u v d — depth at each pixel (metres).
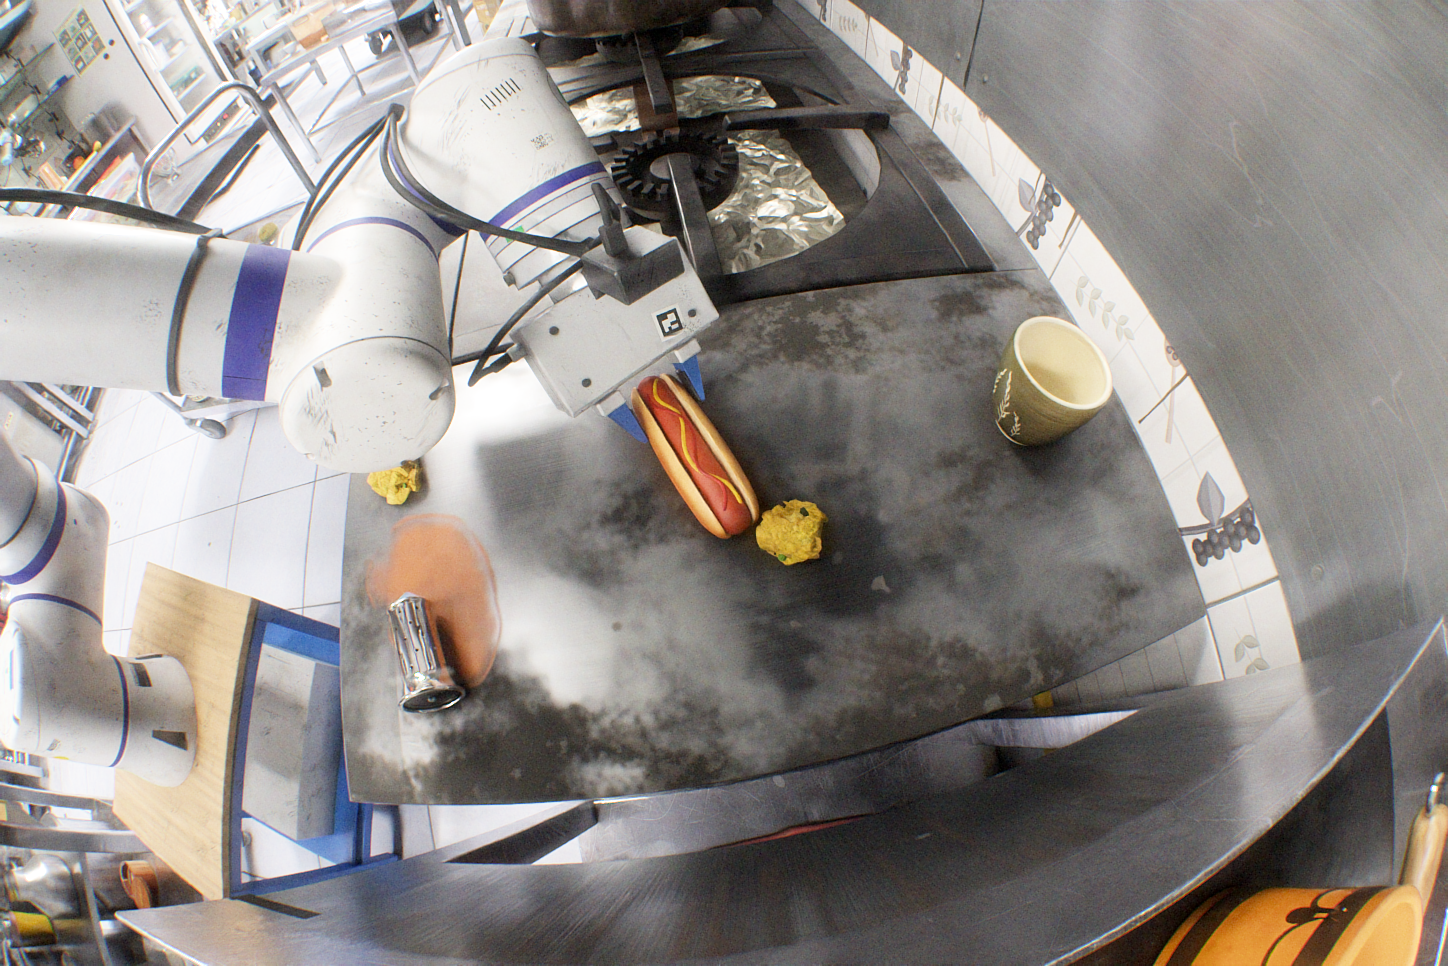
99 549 0.396
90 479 1.260
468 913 0.192
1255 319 0.255
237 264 0.182
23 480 0.247
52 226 0.098
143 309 0.145
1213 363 0.310
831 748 0.329
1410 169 0.083
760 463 0.419
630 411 0.398
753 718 0.341
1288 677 0.181
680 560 0.391
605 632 0.371
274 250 0.204
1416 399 0.127
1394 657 0.100
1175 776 0.158
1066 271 0.478
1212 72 0.202
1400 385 0.138
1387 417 0.153
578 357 0.354
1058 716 0.444
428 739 0.341
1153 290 0.358
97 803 0.579
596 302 0.352
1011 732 0.548
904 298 0.483
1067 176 0.420
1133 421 0.430
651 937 0.163
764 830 0.643
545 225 0.304
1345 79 0.099
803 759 0.327
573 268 0.313
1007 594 0.362
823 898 0.179
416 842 0.792
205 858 0.372
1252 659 0.290
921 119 0.666
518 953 0.147
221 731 0.452
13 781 0.621
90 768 0.768
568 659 0.364
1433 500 0.119
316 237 0.251
